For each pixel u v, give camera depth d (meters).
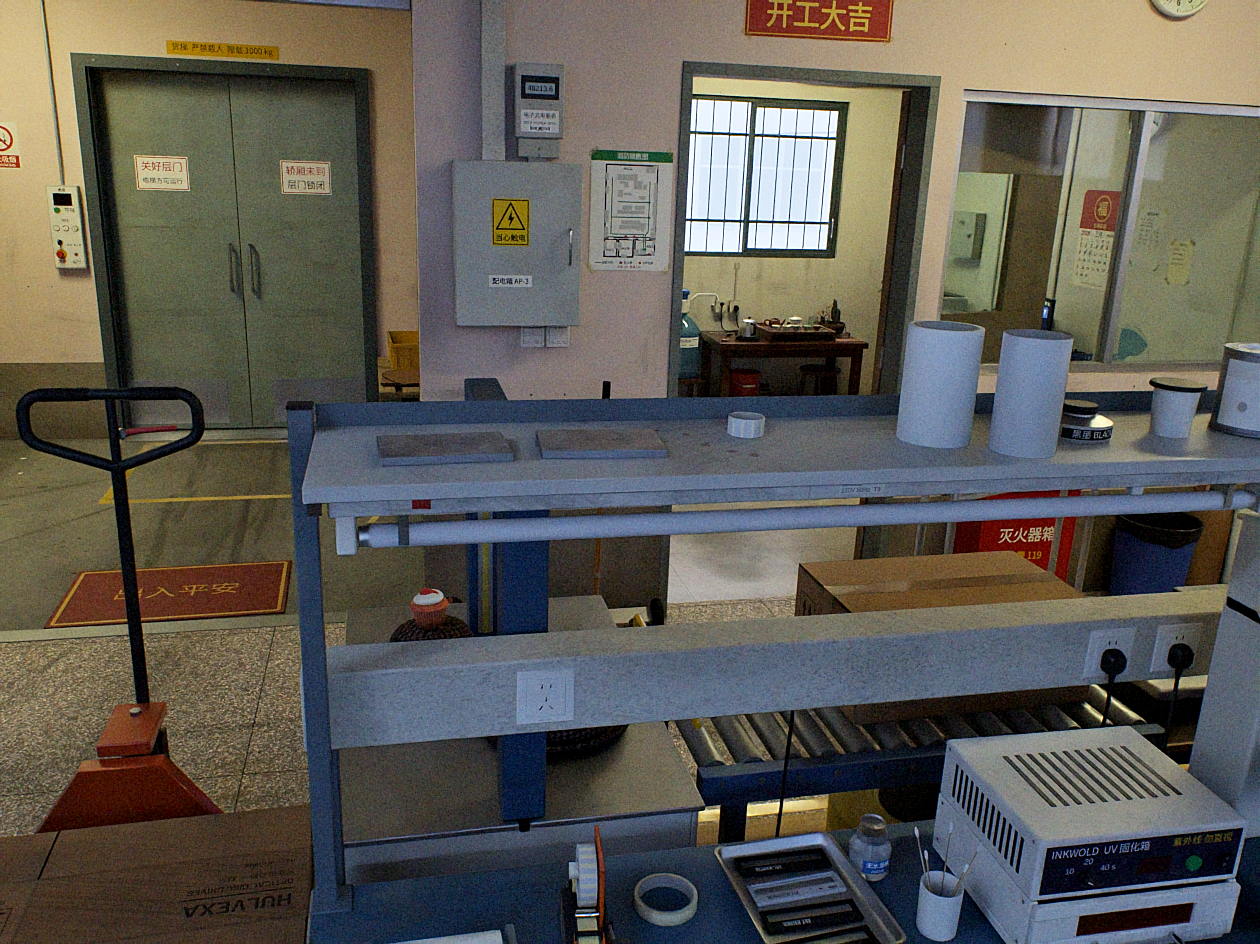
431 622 2.078
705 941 1.460
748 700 1.619
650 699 1.580
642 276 3.876
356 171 6.620
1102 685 2.448
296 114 6.449
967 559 2.357
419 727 1.508
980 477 1.270
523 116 3.553
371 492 1.108
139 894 2.098
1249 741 1.594
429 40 3.485
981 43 3.905
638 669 1.560
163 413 6.783
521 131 3.567
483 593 2.327
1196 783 1.524
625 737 1.986
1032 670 1.725
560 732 1.929
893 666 1.661
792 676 1.625
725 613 4.372
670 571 4.798
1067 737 1.636
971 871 1.554
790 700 1.637
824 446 1.330
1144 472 1.321
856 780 1.958
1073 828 1.408
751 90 7.266
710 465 1.227
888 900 1.555
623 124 3.703
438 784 1.817
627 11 3.597
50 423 6.504
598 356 3.927
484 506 1.181
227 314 6.697
